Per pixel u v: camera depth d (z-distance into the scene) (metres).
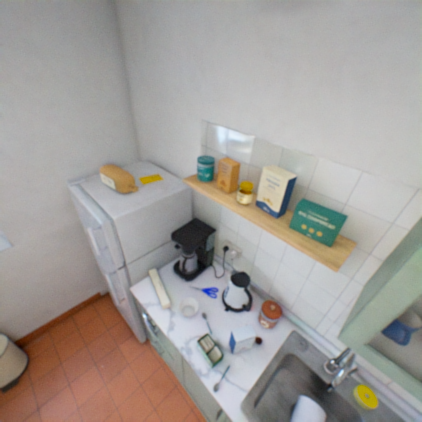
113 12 1.333
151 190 1.370
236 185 1.090
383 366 0.648
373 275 0.841
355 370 0.987
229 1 0.836
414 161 0.645
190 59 1.077
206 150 1.254
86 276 2.112
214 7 0.886
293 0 0.697
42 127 1.349
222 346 1.173
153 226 1.369
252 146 1.022
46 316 2.012
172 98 1.287
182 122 1.311
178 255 1.712
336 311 1.058
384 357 0.638
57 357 1.901
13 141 1.289
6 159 1.306
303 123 0.821
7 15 1.076
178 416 1.631
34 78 1.229
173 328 1.237
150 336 1.822
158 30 1.150
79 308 2.229
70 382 1.768
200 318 1.290
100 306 2.278
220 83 1.010
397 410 1.004
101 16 1.304
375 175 0.725
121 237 1.231
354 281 0.927
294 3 0.698
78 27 1.258
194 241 1.321
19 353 1.774
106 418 1.610
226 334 1.223
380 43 0.601
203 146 1.258
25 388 1.735
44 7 1.142
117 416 1.620
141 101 1.530
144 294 1.398
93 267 2.120
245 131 1.020
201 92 1.112
